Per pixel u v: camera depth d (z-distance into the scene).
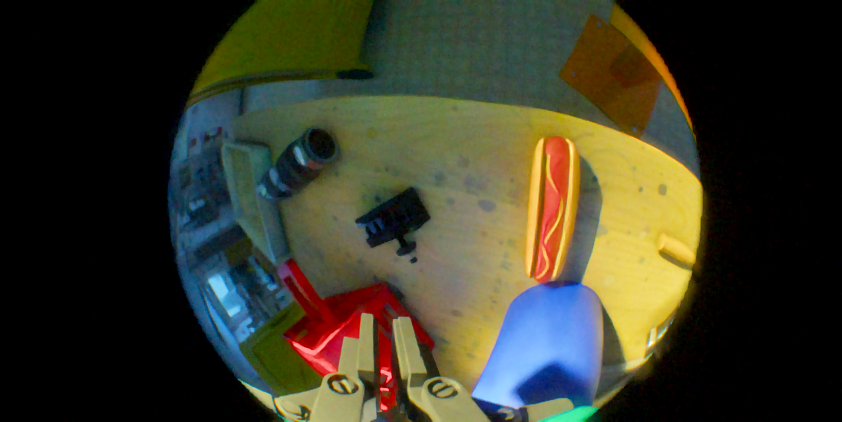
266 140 0.422
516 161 0.214
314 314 0.382
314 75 1.129
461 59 0.877
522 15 0.675
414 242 0.288
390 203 0.258
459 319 0.322
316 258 0.459
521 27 0.705
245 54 0.397
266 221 0.448
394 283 0.357
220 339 1.823
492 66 0.834
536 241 0.207
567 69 0.687
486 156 0.226
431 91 0.991
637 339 0.183
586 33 0.566
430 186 0.266
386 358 0.281
